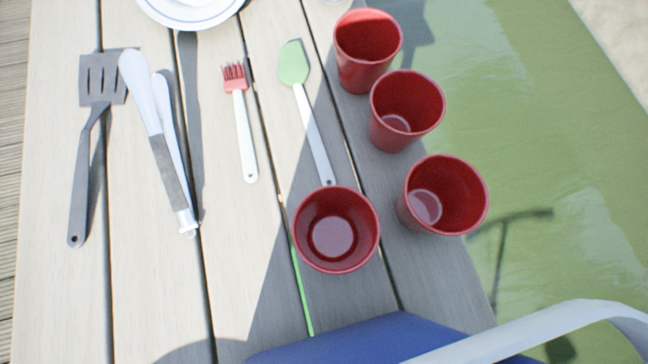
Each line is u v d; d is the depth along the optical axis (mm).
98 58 452
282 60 462
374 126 370
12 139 1216
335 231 382
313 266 288
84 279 362
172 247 377
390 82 378
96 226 383
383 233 389
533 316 153
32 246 374
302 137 432
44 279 361
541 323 143
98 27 492
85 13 497
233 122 437
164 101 438
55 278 362
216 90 454
